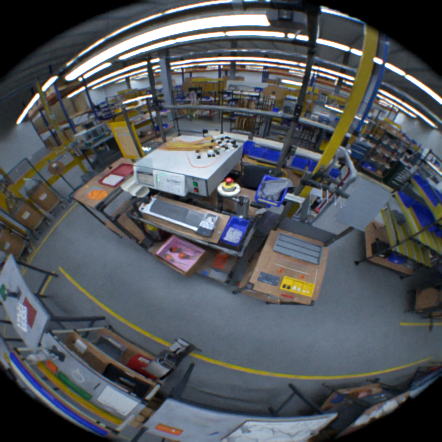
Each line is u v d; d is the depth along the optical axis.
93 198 1.026
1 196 1.145
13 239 1.243
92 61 0.119
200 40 0.202
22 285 0.634
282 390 0.784
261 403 0.673
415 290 1.151
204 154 0.863
